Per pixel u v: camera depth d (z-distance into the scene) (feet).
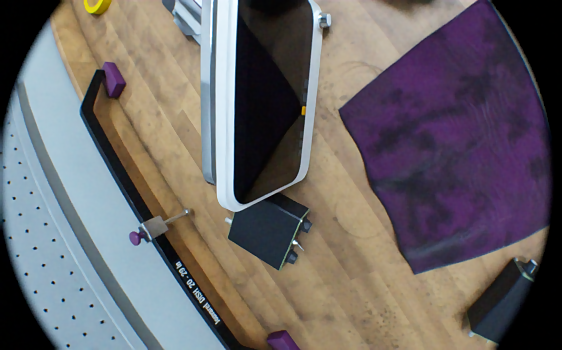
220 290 1.402
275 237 1.102
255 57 0.605
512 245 0.802
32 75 1.189
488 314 0.780
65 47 1.389
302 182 1.121
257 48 0.604
